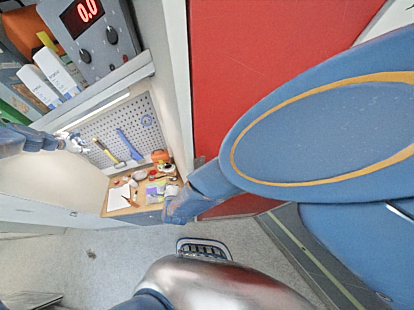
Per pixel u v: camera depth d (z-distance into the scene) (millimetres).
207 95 154
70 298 1251
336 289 584
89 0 210
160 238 1308
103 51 266
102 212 811
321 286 660
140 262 1222
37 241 2142
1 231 1364
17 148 243
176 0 93
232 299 193
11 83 304
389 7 98
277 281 217
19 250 2171
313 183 56
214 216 973
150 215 845
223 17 100
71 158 734
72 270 1467
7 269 1948
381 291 51
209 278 229
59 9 217
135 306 190
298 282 766
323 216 60
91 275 1330
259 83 144
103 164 891
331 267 570
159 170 811
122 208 758
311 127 51
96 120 572
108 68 292
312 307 175
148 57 230
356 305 521
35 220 834
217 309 189
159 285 236
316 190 56
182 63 127
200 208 199
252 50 118
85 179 785
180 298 210
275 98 60
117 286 1156
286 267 827
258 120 69
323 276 627
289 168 61
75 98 290
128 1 269
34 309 1063
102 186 935
